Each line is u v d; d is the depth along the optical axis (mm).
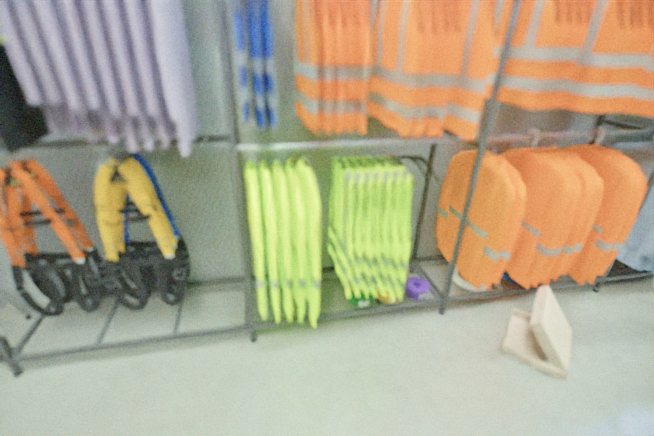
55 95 1056
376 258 1668
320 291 2082
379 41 1539
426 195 2165
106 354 1788
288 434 1437
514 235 1683
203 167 1844
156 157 1771
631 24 1354
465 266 1985
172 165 1807
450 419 1504
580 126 2209
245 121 1225
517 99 1516
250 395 1592
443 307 2058
